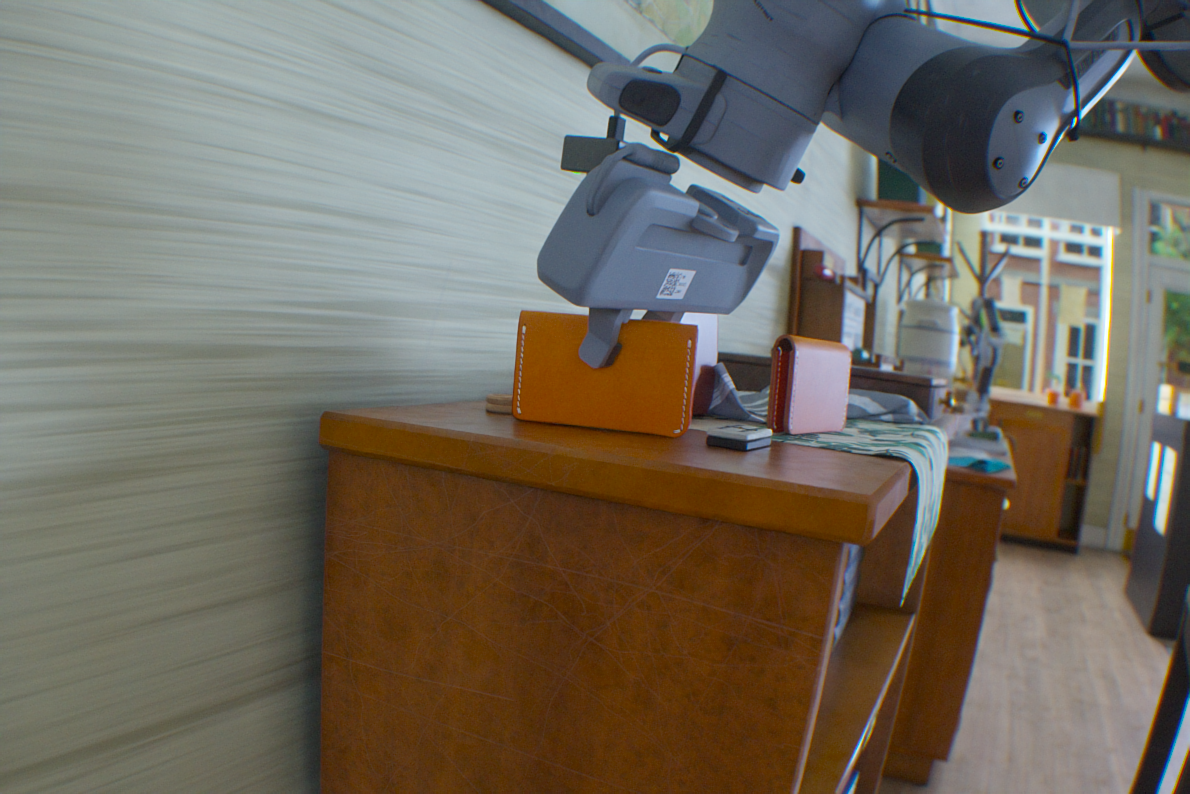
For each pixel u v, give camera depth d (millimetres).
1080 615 3713
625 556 459
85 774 456
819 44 413
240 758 563
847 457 515
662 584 449
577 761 486
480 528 507
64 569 434
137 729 487
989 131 377
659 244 477
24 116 368
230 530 533
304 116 527
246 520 544
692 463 436
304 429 576
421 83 616
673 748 452
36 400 407
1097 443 5233
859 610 1216
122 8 399
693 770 446
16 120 365
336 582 573
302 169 535
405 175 619
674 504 429
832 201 1846
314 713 623
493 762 518
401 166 614
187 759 523
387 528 545
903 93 410
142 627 484
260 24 481
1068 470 5163
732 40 430
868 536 378
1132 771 2047
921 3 3765
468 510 511
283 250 535
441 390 696
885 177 2111
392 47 582
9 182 371
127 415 457
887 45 424
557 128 786
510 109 718
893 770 2180
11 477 400
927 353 2649
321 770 602
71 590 439
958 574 2048
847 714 846
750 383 975
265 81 495
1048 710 2579
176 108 445
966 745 2359
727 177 466
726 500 414
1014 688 2803
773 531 414
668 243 483
